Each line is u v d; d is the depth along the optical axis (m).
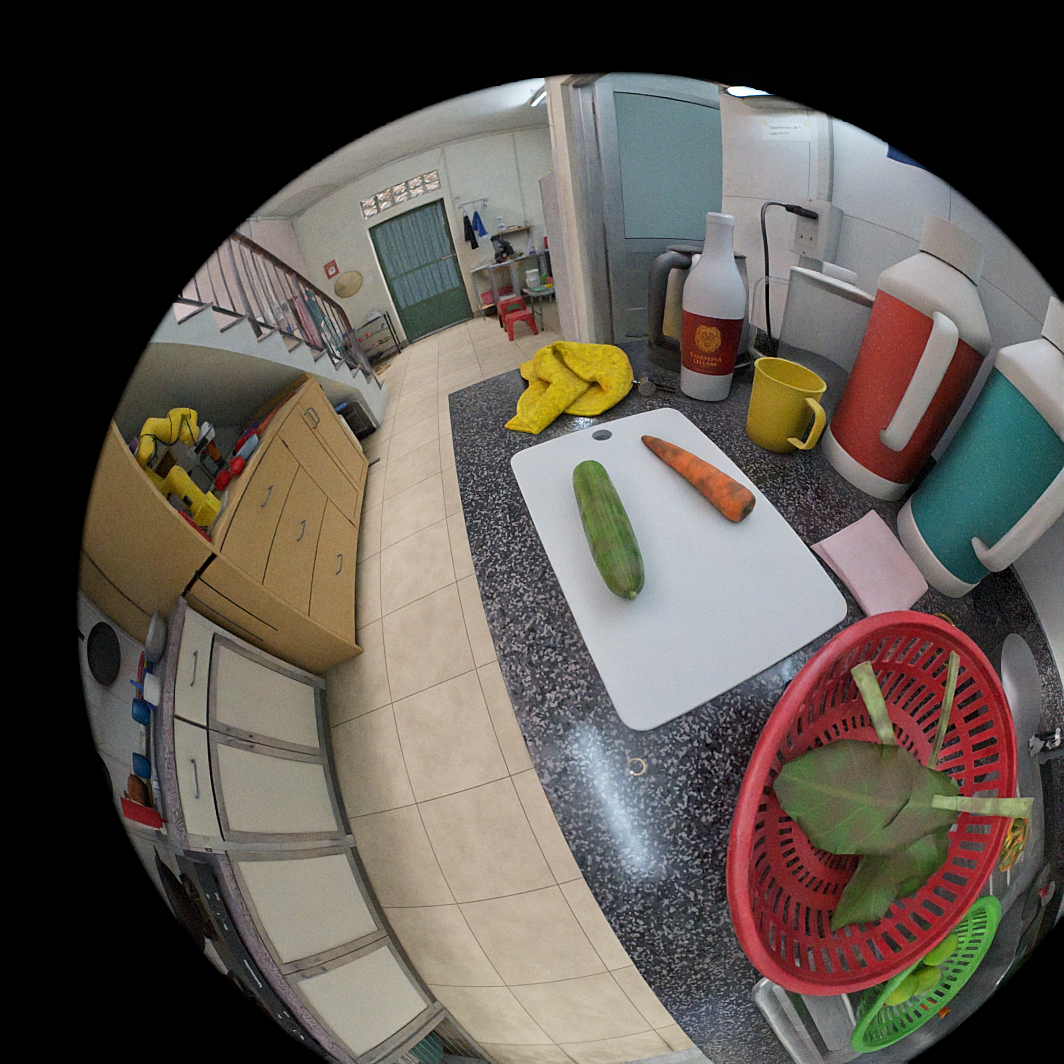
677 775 0.223
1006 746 0.124
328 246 1.013
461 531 1.416
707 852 0.195
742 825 0.133
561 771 0.228
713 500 0.297
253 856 0.331
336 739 1.016
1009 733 0.124
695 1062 0.341
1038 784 0.133
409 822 0.891
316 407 1.070
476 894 0.785
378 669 1.148
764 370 0.316
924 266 0.083
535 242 2.492
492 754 1.007
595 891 0.186
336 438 1.294
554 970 0.650
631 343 0.525
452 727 1.048
